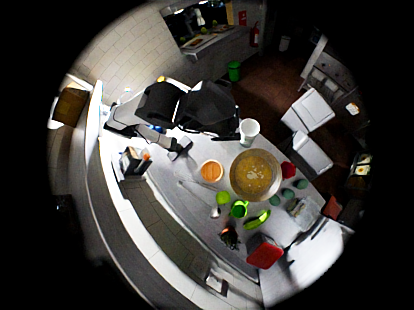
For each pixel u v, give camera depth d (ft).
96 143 0.357
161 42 2.012
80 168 0.253
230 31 2.456
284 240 1.237
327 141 3.474
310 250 0.762
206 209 1.740
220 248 1.361
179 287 0.496
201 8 6.652
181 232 1.283
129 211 0.919
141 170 1.474
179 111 0.522
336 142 3.260
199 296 0.477
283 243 1.225
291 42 5.139
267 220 1.431
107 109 1.519
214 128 0.734
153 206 1.323
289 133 3.317
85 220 0.188
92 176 0.245
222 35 2.462
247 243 1.415
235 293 0.639
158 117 0.466
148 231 0.905
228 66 4.517
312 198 1.262
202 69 4.090
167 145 1.528
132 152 1.327
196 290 0.536
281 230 1.310
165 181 2.024
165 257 0.749
